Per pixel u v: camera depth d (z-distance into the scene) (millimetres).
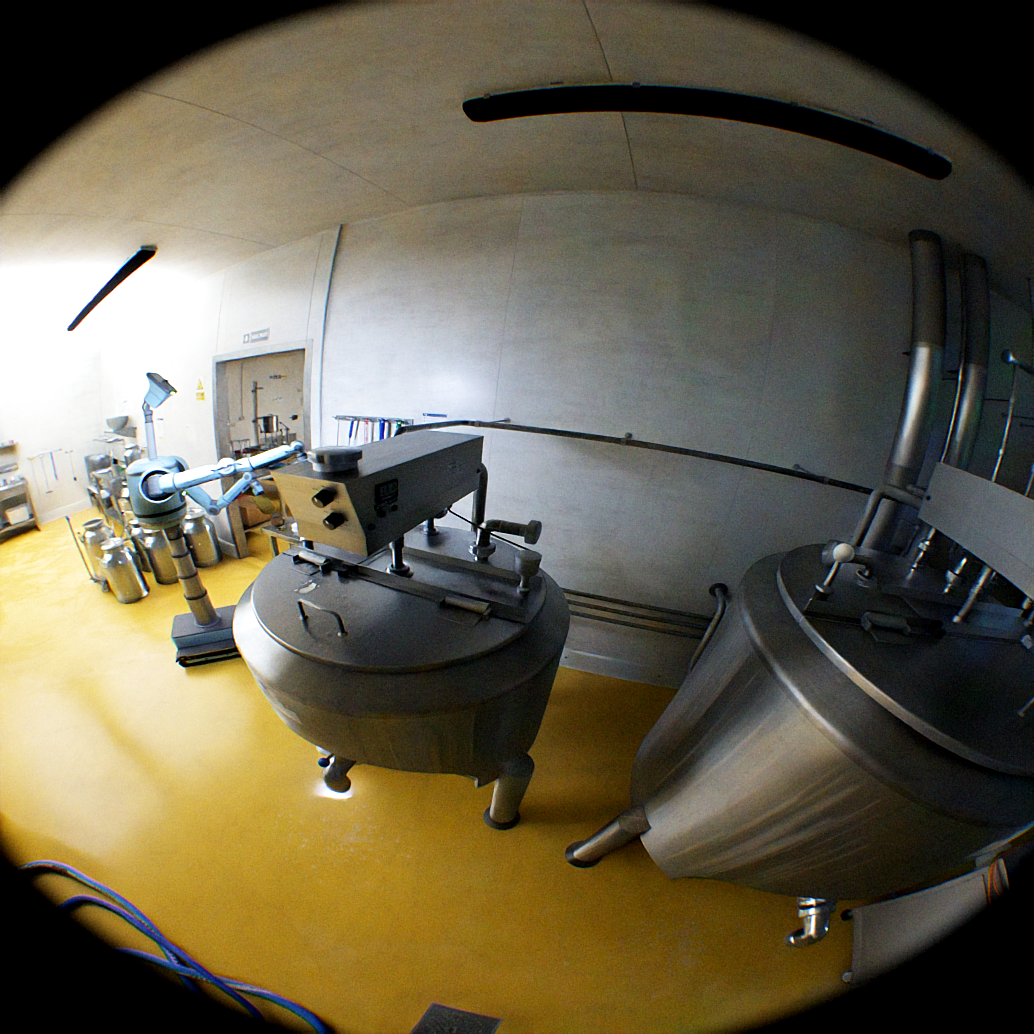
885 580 732
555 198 1237
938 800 176
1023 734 161
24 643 1166
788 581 707
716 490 1629
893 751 282
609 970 410
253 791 1070
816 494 1468
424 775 1400
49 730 754
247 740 1348
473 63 304
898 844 190
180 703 1416
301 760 1332
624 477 1746
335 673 635
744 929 498
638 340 1467
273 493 5151
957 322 828
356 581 914
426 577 977
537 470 1866
